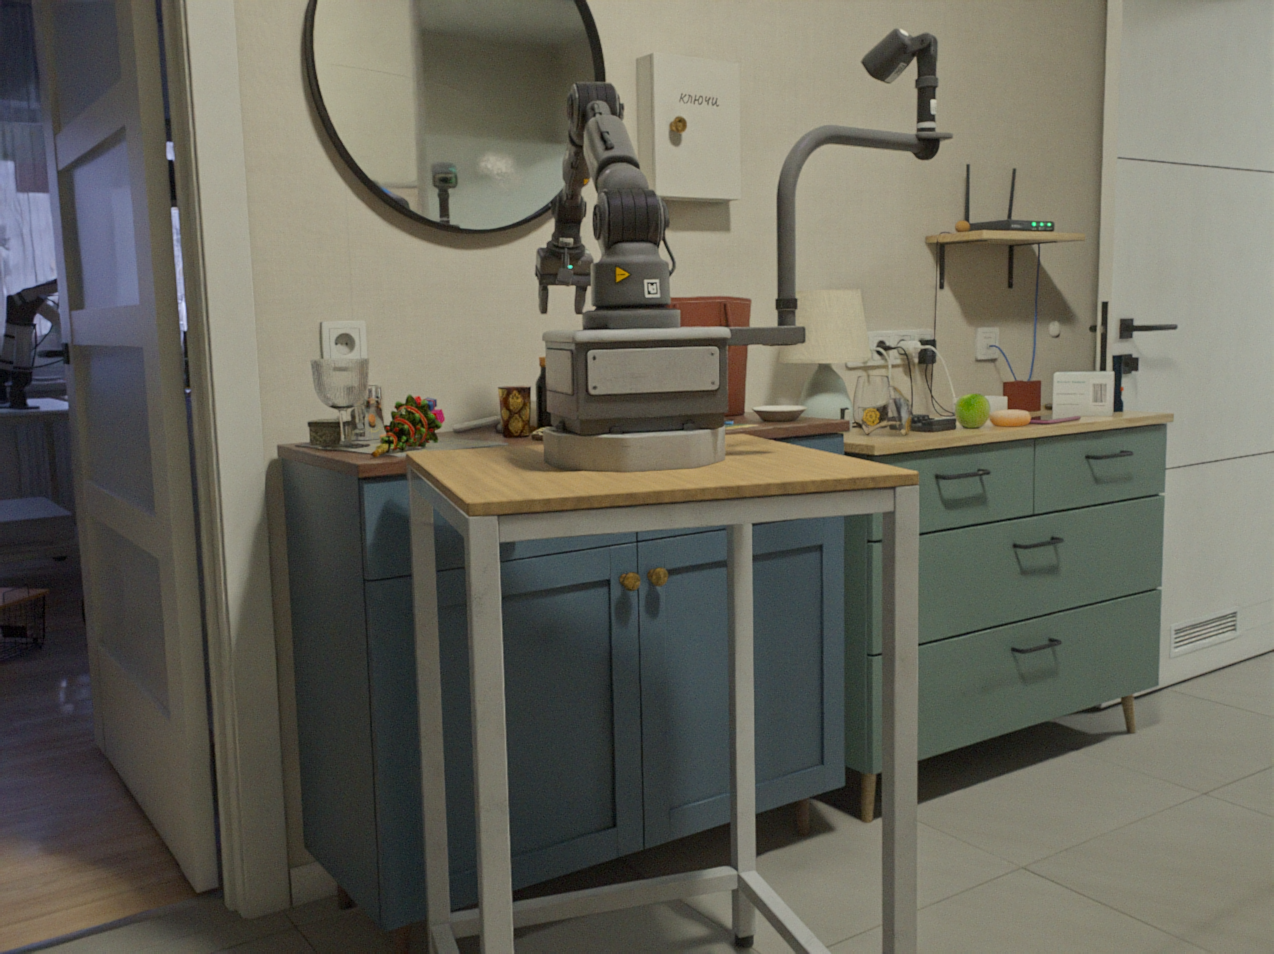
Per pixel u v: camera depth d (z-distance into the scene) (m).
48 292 5.186
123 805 2.693
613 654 2.068
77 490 2.963
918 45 1.731
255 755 2.134
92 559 2.914
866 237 2.852
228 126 2.009
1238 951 1.985
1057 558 2.703
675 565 2.125
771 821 2.521
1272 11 3.328
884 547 1.455
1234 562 3.485
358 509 1.809
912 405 2.831
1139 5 2.971
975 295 3.082
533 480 1.430
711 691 2.208
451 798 1.928
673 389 1.510
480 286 2.304
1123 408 2.924
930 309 2.996
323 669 2.013
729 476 1.425
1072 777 2.725
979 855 2.344
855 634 2.437
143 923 2.157
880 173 2.858
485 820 1.314
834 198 2.785
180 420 2.142
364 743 1.878
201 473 2.089
